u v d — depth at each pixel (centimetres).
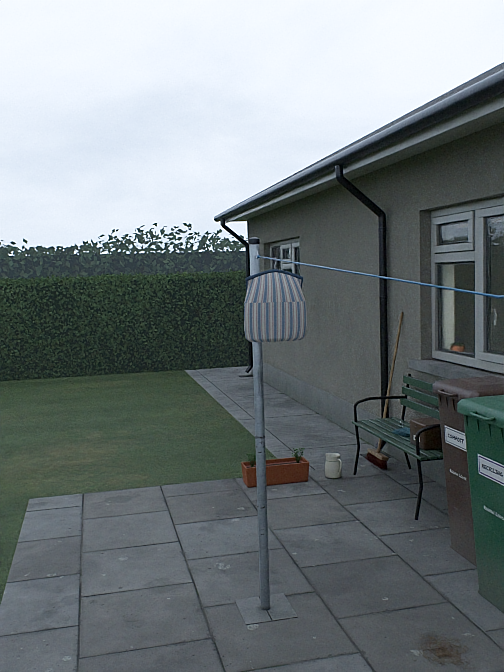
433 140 483.8
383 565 386.2
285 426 745.8
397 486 526.6
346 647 303.1
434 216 538.2
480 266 475.7
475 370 488.6
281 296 288.8
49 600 356.6
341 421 734.6
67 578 382.3
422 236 544.3
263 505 333.5
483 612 330.1
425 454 450.3
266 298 287.5
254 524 455.9
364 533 434.3
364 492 514.8
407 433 498.9
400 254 578.8
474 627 316.6
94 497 523.1
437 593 350.9
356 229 670.4
